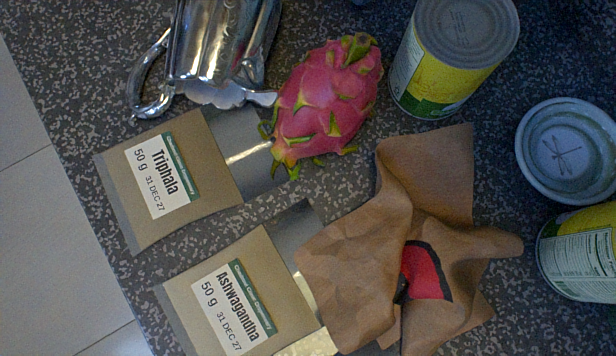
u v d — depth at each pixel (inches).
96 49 16.45
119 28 16.66
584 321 14.08
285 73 16.20
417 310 12.92
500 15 12.36
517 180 15.22
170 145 14.68
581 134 15.24
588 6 15.41
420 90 13.94
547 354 13.84
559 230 13.55
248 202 15.04
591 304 14.21
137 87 15.62
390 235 12.84
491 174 15.27
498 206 15.00
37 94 16.01
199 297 13.45
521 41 16.51
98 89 16.05
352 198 15.07
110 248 14.66
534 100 15.94
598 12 15.18
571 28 16.54
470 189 14.54
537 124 15.24
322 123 12.85
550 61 16.31
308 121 13.01
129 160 14.50
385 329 12.43
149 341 13.95
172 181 14.37
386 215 13.54
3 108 53.77
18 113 53.61
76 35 16.59
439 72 12.49
